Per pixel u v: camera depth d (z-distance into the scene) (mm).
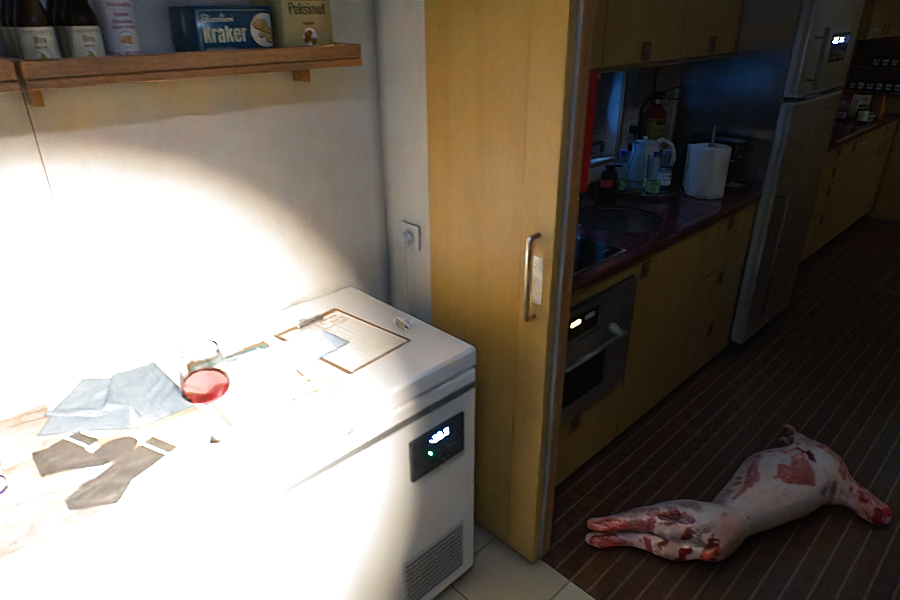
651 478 2430
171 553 1175
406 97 1870
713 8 2569
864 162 4689
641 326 2460
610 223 2798
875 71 5057
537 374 1758
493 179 1654
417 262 2080
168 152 1562
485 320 1852
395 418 1522
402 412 1534
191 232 1667
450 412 1676
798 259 3527
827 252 4663
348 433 1364
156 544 1149
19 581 991
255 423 1363
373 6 1853
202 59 1303
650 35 2292
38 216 1404
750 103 2859
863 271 4318
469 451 1800
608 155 3120
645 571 2027
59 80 1137
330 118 1865
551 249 1581
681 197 2866
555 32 1381
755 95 2833
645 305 2427
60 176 1411
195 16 1370
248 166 1725
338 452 1417
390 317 1832
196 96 1570
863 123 4652
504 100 1545
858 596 1932
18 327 1443
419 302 2141
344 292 2001
